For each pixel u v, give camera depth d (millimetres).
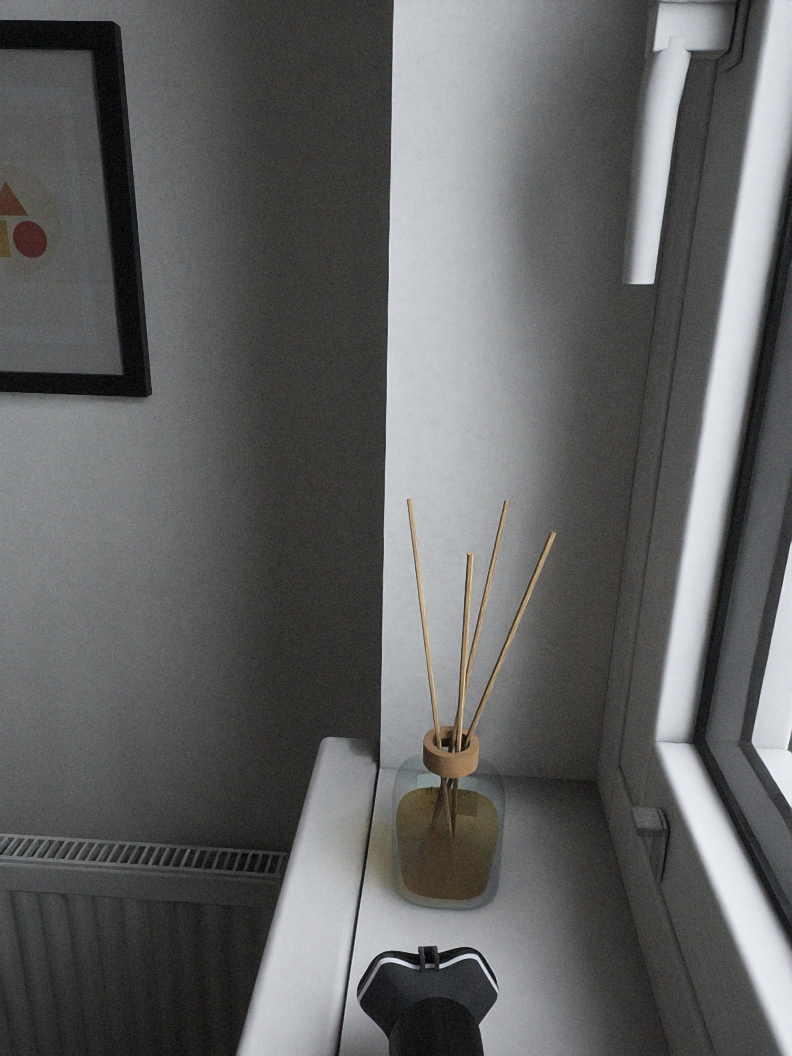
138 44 705
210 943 952
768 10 318
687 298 401
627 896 464
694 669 415
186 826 990
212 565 868
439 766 444
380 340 774
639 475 478
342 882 476
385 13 683
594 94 429
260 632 891
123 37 704
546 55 425
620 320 466
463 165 445
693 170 398
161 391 807
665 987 385
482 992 355
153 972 981
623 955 431
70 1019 1010
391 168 448
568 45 422
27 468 846
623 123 432
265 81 707
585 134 436
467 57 427
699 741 420
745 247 346
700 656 413
